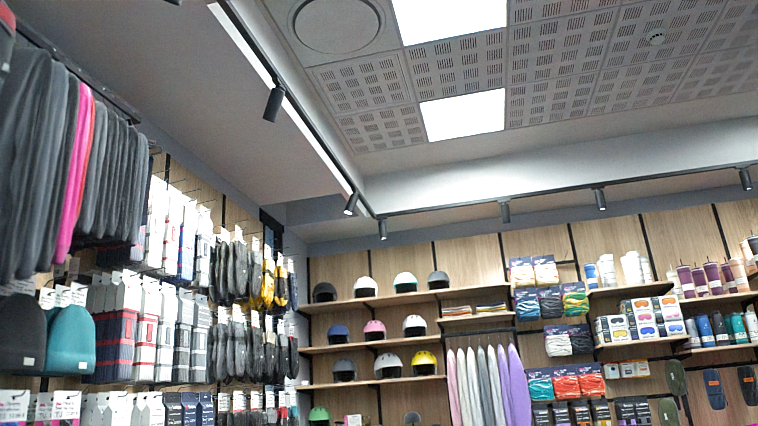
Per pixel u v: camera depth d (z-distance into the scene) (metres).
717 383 3.512
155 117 2.661
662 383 3.851
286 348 3.291
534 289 3.995
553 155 4.170
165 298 2.138
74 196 1.383
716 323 3.599
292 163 3.296
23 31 1.491
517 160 4.226
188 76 2.355
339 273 4.736
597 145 4.113
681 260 4.104
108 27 2.009
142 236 2.052
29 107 1.247
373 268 4.678
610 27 2.805
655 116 3.811
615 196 4.315
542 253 4.379
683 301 3.642
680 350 3.896
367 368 4.398
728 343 3.535
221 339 2.668
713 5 2.671
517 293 4.010
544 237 4.419
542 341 4.150
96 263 1.992
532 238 4.440
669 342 3.932
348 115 3.520
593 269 3.918
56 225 1.296
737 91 3.532
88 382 1.832
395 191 4.384
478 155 4.253
